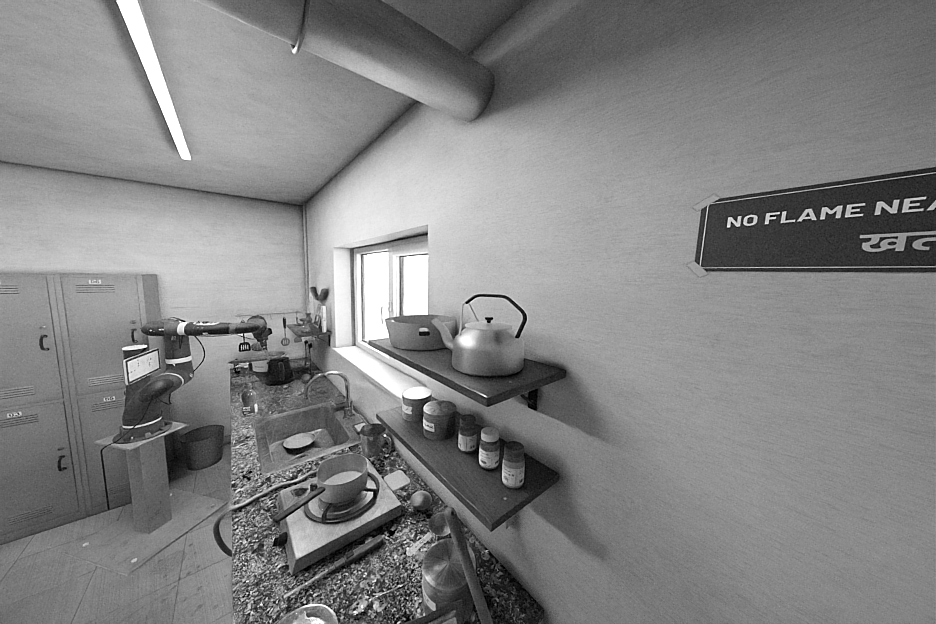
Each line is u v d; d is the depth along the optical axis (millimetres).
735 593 403
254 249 2322
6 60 816
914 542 292
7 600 1211
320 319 2058
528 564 698
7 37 735
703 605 432
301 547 757
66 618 1152
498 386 492
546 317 620
